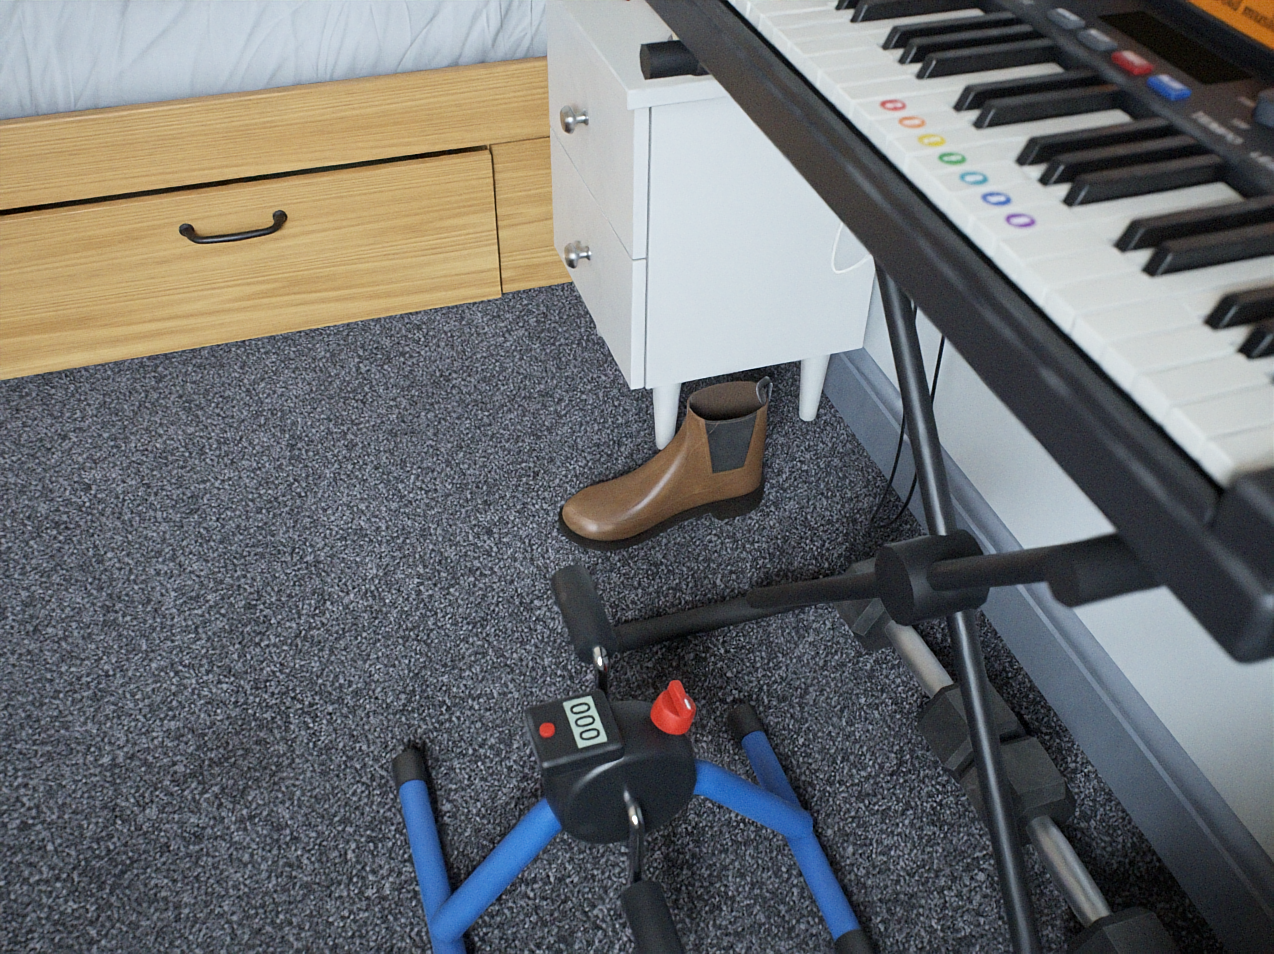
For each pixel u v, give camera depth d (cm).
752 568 155.6
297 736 135.2
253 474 168.0
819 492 166.3
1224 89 72.3
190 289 179.5
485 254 191.4
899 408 161.7
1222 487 51.7
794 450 173.0
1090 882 116.6
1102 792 131.4
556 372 185.7
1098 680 129.9
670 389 164.5
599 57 138.4
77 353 180.3
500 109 179.1
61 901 120.2
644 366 158.2
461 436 174.2
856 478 168.7
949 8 84.5
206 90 168.0
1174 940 119.2
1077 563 55.4
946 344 149.1
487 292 195.9
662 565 155.7
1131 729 126.4
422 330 193.4
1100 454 55.2
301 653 144.2
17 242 167.2
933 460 103.6
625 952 117.1
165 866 123.1
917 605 100.7
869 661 144.2
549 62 165.8
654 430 175.6
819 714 138.4
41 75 160.1
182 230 173.1
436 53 174.7
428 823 123.9
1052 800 120.8
